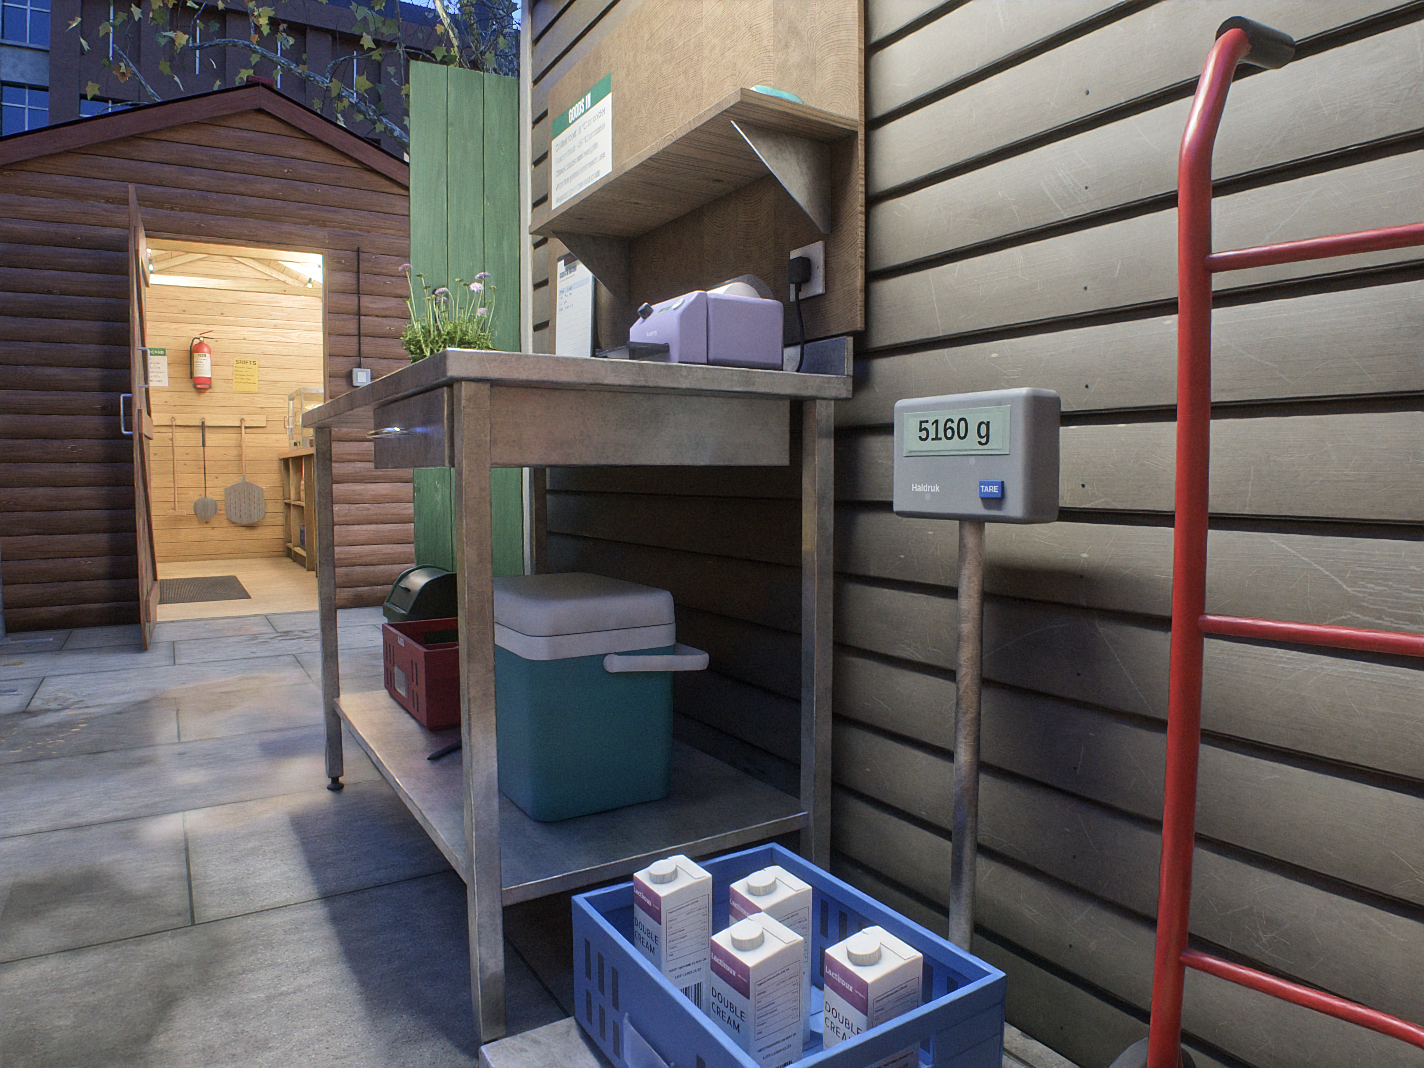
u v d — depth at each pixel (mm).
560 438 1164
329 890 1582
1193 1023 961
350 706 2012
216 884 1592
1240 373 902
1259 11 860
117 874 1617
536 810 1344
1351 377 811
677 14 1761
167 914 1471
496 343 2734
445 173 2634
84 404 4249
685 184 1577
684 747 1720
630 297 1975
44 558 4200
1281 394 867
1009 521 1010
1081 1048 1088
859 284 1344
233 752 2373
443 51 6669
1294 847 868
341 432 4916
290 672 3357
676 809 1399
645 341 1324
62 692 2990
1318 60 817
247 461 7898
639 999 908
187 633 4169
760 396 1296
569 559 2409
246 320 7824
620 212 1747
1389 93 767
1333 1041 835
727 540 1743
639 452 1227
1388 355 783
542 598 1354
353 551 4987
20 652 3670
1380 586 798
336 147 4765
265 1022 1180
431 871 1669
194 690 3057
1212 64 699
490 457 1072
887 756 1380
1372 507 801
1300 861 863
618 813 1382
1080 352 1065
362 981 1291
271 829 1854
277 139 4645
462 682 1090
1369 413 804
